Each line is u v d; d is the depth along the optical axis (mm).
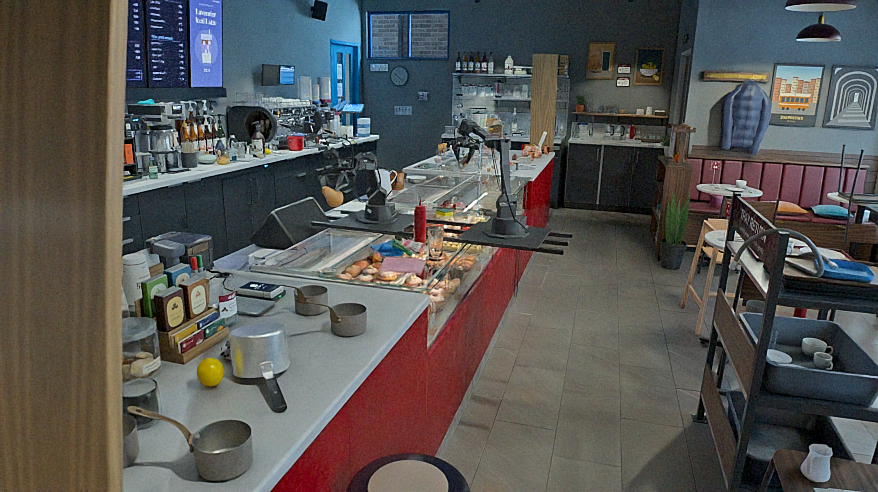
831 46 5348
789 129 5633
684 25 6630
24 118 692
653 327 3924
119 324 701
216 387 1371
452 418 2607
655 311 4209
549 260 5394
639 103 7580
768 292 1876
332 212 3554
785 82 5518
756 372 1943
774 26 5442
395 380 1761
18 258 714
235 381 1401
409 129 8561
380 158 8808
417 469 1393
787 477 1715
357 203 3831
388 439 1749
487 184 4702
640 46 7399
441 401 2369
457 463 2466
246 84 5846
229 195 4571
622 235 6370
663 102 7494
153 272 2002
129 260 1599
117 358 703
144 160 4198
